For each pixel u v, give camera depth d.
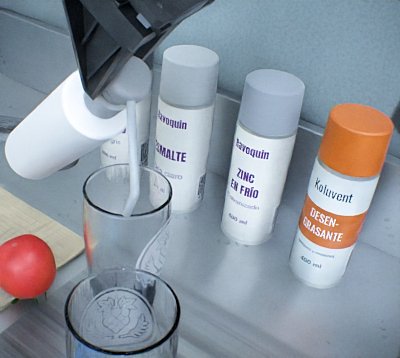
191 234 0.661
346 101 0.628
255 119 0.565
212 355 0.519
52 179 0.725
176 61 0.584
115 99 0.397
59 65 0.865
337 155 0.516
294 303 0.584
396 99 0.592
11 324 0.525
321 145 0.538
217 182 0.755
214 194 0.732
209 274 0.609
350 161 0.511
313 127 0.659
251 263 0.630
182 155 0.640
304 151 0.671
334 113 0.519
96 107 0.424
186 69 0.581
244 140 0.585
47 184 0.715
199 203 0.701
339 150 0.512
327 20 0.598
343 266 0.595
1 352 0.497
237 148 0.599
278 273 0.620
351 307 0.586
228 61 0.699
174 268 0.612
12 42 0.910
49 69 0.884
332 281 0.602
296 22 0.621
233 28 0.673
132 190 0.387
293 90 0.552
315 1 0.597
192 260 0.625
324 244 0.570
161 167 0.662
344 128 0.501
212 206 0.710
